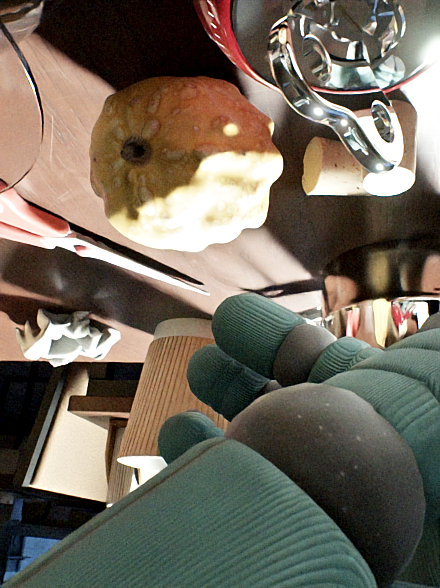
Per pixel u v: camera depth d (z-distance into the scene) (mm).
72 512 5588
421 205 291
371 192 233
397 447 57
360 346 106
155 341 471
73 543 50
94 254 357
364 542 53
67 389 1092
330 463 53
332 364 103
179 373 442
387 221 307
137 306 454
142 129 191
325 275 357
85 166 286
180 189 195
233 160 198
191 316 463
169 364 447
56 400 1078
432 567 69
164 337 464
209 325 464
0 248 380
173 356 451
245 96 231
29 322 513
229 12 145
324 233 325
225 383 124
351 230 319
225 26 149
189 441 129
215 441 59
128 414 864
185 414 135
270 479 52
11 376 3981
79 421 1141
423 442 60
